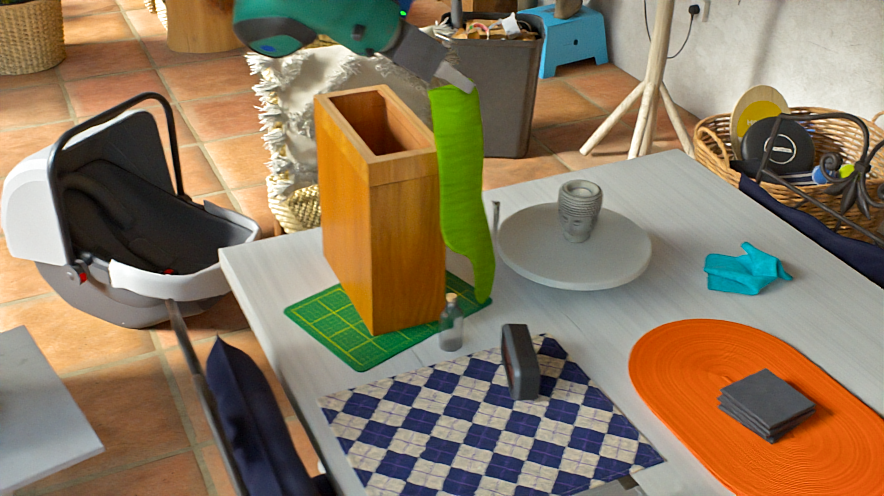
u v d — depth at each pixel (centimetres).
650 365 155.0
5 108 410.6
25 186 266.0
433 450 139.3
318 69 249.3
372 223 149.4
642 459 138.7
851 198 194.5
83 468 240.0
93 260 270.9
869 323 167.6
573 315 167.7
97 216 298.1
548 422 144.6
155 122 290.3
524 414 146.0
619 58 461.0
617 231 179.3
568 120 412.6
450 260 181.2
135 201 305.1
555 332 163.6
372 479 134.4
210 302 273.4
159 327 287.5
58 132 392.9
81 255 272.3
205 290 263.9
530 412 146.4
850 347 161.9
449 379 152.3
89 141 300.2
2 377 145.6
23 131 392.9
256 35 120.4
